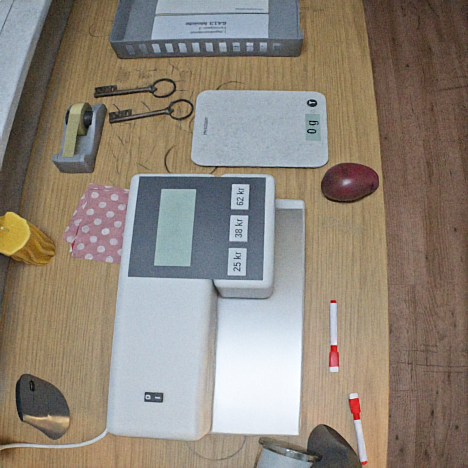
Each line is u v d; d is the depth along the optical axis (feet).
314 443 2.359
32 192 2.946
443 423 4.602
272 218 2.308
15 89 2.379
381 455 2.373
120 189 2.908
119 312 2.193
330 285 2.677
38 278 2.769
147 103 3.105
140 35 3.283
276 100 2.996
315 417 2.458
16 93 2.392
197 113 2.993
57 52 3.309
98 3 3.435
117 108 3.104
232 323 2.490
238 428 2.321
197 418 2.031
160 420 2.029
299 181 2.880
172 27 3.273
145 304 2.195
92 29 3.347
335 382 2.511
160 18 3.308
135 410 2.047
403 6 6.301
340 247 2.742
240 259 2.222
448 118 5.690
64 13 3.340
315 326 2.611
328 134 2.970
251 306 2.513
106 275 2.756
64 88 3.185
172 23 3.286
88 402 2.534
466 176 5.438
